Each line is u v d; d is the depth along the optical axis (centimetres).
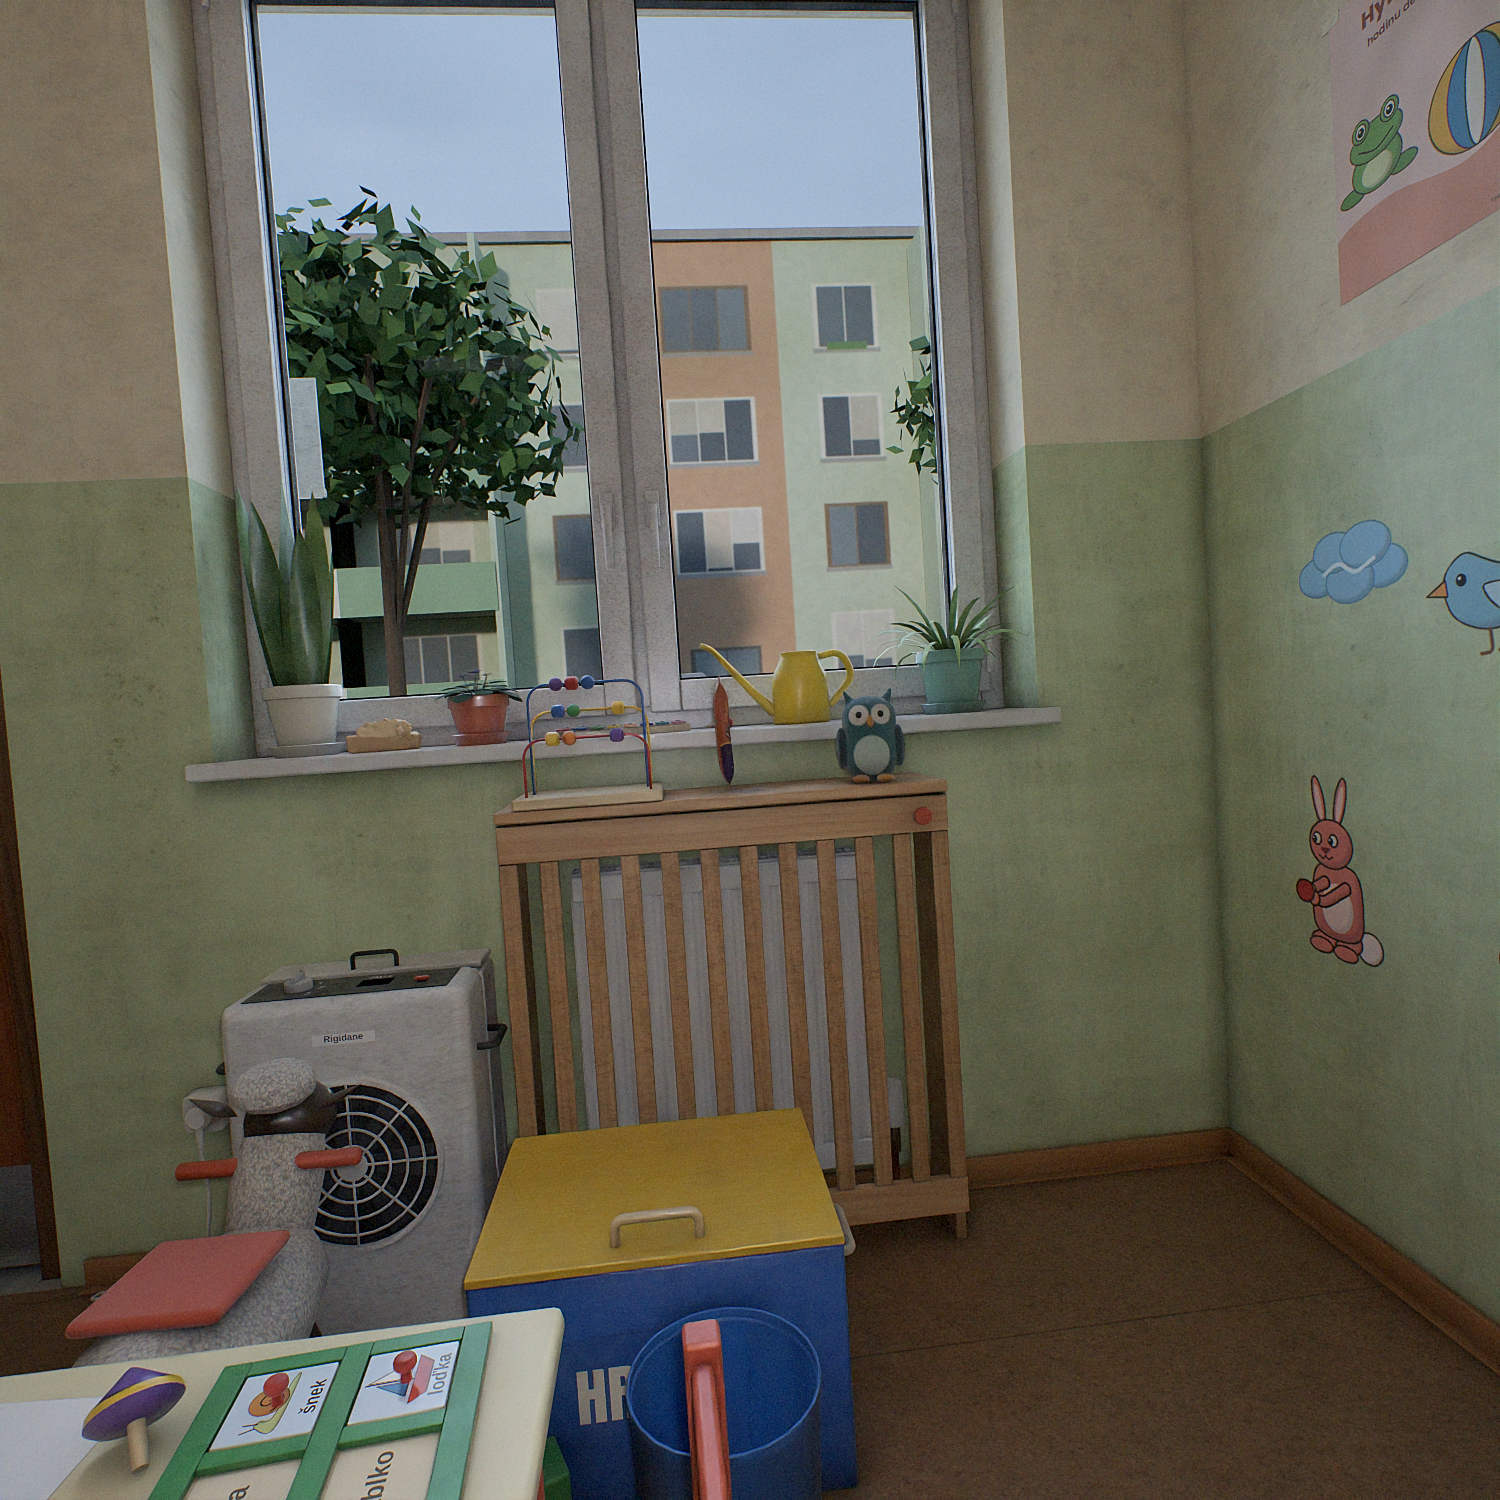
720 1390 57.9
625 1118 146.9
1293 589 144.7
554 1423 99.9
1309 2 133.0
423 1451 52.4
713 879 141.5
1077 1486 102.0
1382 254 123.0
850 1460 103.4
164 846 151.1
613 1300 100.1
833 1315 102.6
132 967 151.3
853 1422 103.4
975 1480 103.6
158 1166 152.8
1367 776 132.0
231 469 165.3
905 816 143.9
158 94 148.4
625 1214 102.8
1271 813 153.7
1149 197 163.7
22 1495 51.6
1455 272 112.3
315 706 153.2
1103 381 164.1
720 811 141.0
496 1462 51.8
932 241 176.7
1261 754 155.2
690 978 147.1
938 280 174.8
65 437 147.3
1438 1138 123.8
